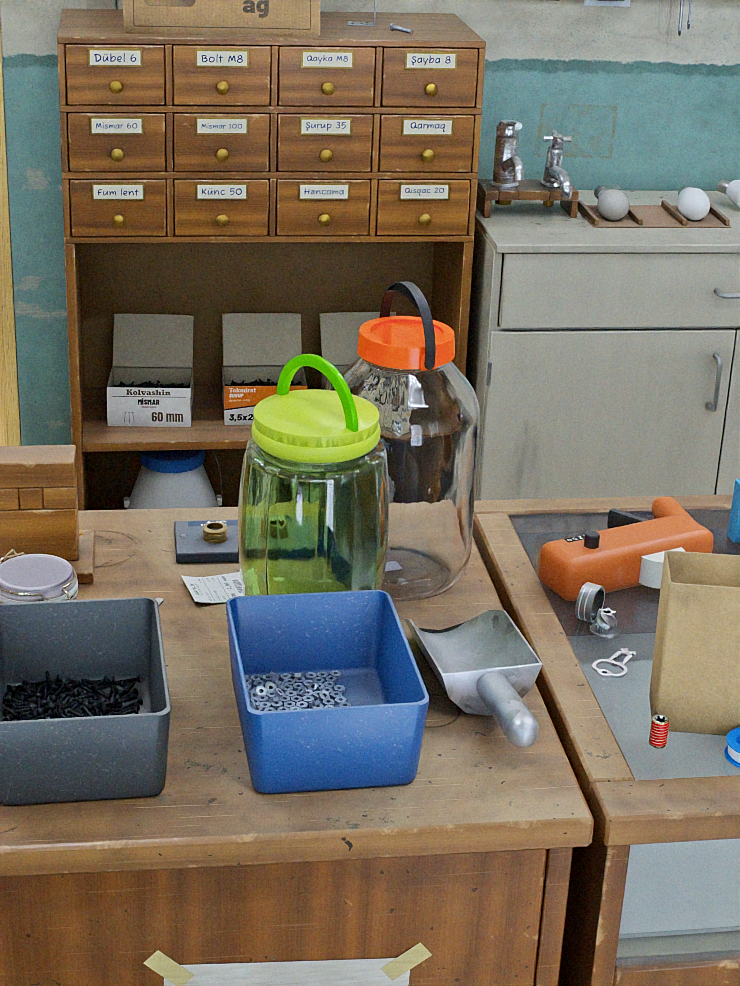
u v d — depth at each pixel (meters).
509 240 3.059
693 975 1.503
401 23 3.100
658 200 3.359
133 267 3.351
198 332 3.426
